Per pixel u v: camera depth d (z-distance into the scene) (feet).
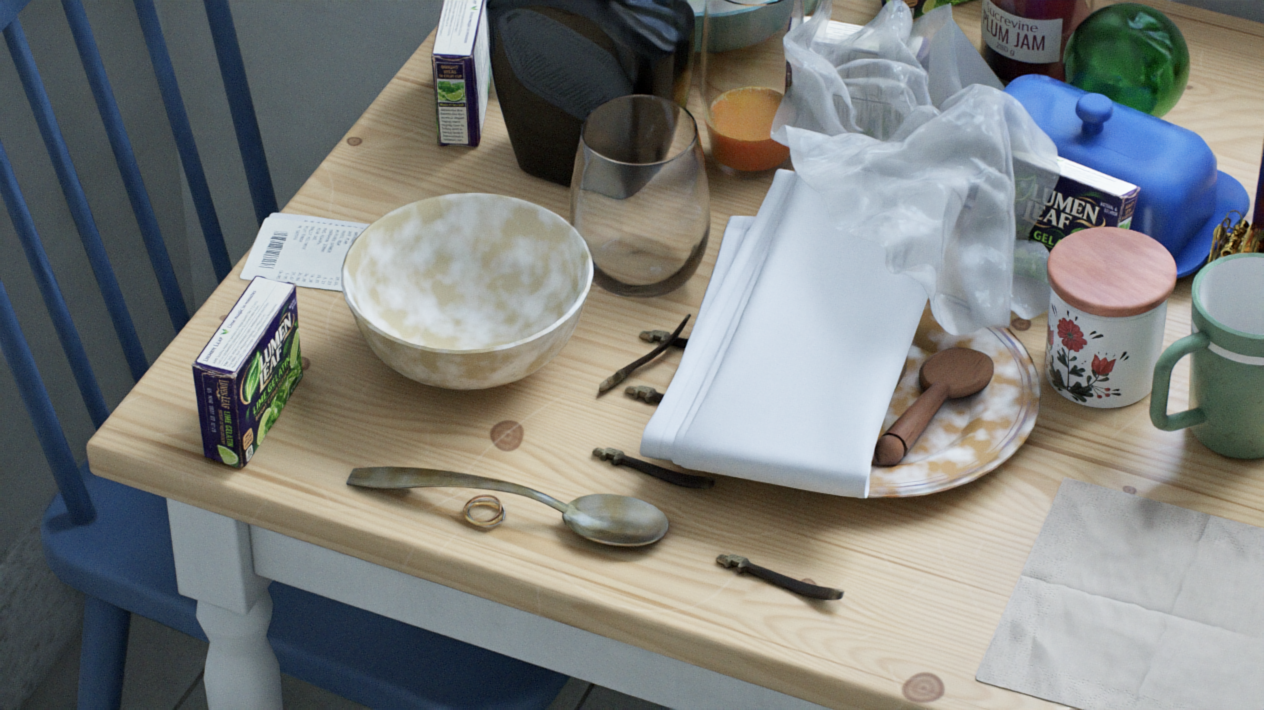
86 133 9.232
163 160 9.675
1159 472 6.743
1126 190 7.003
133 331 8.141
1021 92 7.312
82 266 9.408
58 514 8.052
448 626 6.938
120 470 6.831
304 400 6.918
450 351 6.710
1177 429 6.709
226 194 9.758
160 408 6.904
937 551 6.587
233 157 9.656
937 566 6.557
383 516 6.670
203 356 6.658
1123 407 6.882
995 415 6.797
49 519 8.040
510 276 7.095
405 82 7.692
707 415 6.621
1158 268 6.779
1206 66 7.711
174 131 8.214
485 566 6.570
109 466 6.838
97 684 8.239
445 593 6.880
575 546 6.605
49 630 9.667
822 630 6.436
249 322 6.730
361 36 9.178
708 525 6.644
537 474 6.754
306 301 7.142
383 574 6.923
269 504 6.709
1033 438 6.818
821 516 6.660
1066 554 6.574
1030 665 6.362
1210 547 6.585
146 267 9.753
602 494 6.667
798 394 6.644
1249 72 7.693
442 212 7.072
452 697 7.614
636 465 6.750
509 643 6.891
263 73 9.411
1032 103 7.285
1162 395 6.620
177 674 9.722
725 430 6.605
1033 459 6.773
